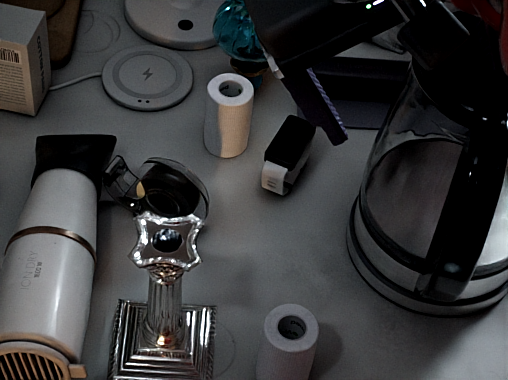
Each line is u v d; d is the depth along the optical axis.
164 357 0.834
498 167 0.715
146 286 0.900
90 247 0.856
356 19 0.546
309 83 0.609
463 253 0.738
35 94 0.998
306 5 0.533
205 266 0.920
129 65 1.066
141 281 0.903
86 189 0.896
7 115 1.017
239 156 1.009
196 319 0.864
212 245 0.936
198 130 1.027
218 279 0.912
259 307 0.897
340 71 1.042
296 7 0.534
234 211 0.964
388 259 0.882
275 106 1.059
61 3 1.103
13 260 0.824
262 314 0.892
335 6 0.531
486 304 0.906
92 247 0.860
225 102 0.950
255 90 1.071
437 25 0.461
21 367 0.801
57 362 0.776
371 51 1.127
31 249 0.825
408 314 0.906
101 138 0.954
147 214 0.762
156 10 1.114
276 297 0.905
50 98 1.038
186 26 1.101
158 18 1.107
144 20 1.105
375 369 0.867
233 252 0.933
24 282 0.800
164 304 0.794
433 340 0.891
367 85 1.054
